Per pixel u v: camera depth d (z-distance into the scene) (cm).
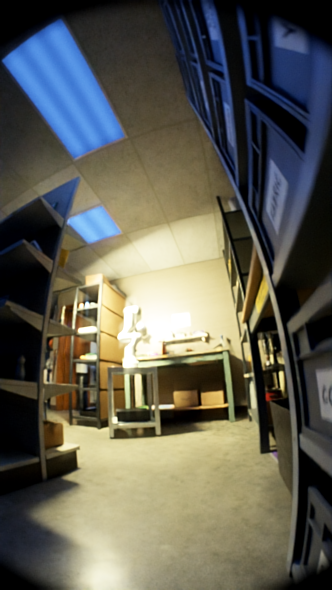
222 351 234.4
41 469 70.4
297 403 33.9
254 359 119.0
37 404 82.9
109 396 176.7
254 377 115.3
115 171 182.4
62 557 25.4
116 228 263.7
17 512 39.6
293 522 23.0
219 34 16.8
